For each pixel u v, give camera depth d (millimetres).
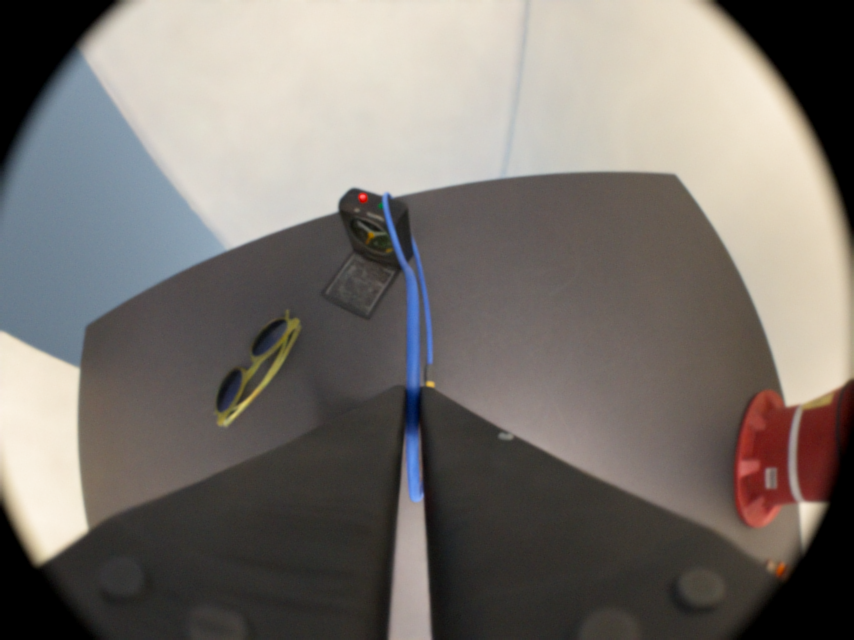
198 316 349
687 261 332
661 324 303
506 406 287
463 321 321
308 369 313
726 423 246
